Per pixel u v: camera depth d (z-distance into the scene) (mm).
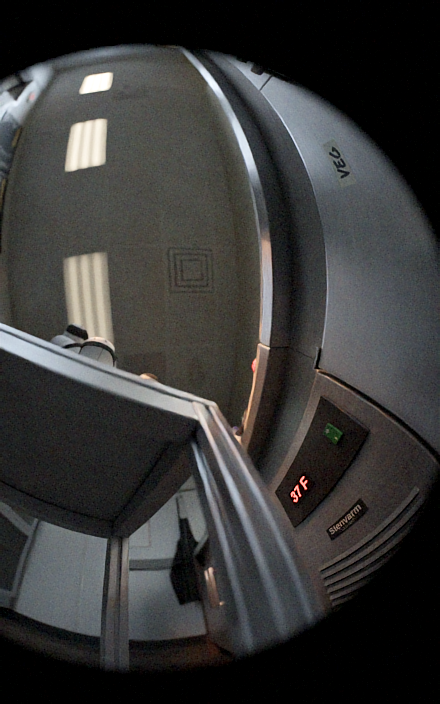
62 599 499
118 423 179
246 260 1732
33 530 1053
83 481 264
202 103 921
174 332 2220
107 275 1982
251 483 110
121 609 118
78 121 1088
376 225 54
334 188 84
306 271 235
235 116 141
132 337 2224
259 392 364
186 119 1149
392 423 70
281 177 193
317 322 233
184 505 1509
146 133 1293
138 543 1133
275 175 202
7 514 853
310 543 126
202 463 152
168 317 2162
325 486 149
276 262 269
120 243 1869
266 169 199
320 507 146
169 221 1796
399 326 64
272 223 243
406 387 56
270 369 336
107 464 249
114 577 186
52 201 1619
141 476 259
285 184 194
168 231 1837
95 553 1014
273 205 230
